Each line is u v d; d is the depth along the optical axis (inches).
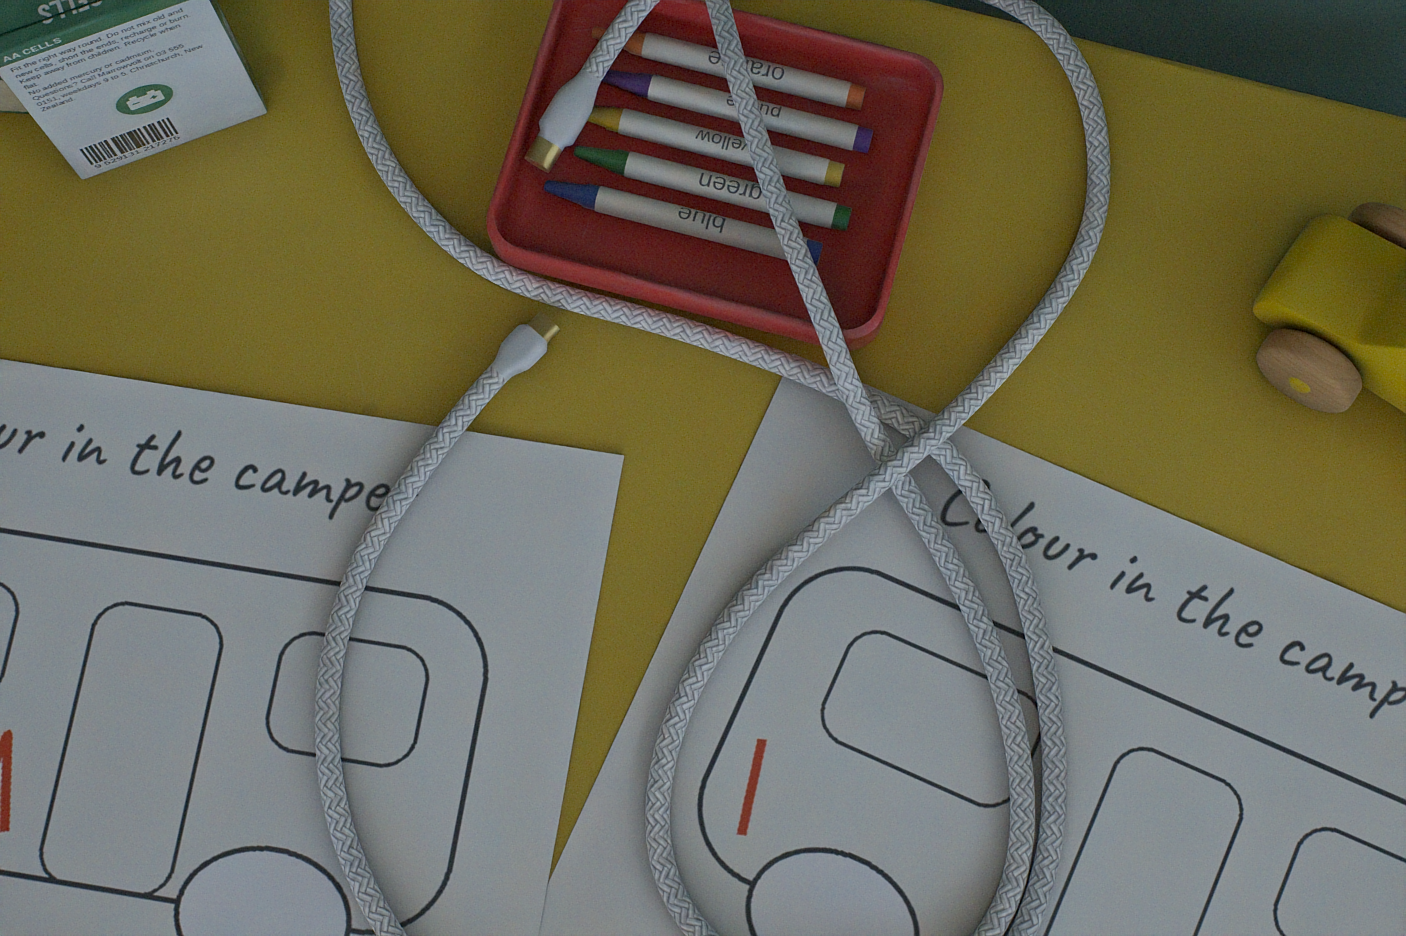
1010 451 27.12
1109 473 27.07
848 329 27.37
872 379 27.38
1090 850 25.94
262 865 25.95
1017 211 27.91
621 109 27.83
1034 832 26.00
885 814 26.06
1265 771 26.15
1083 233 27.54
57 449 27.21
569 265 26.95
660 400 27.34
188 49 25.95
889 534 26.88
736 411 27.30
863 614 26.64
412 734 26.31
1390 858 25.89
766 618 26.64
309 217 27.96
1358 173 28.00
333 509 26.99
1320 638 26.53
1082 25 31.65
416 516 26.96
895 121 28.09
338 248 27.85
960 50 28.44
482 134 28.21
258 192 28.04
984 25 28.53
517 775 26.18
